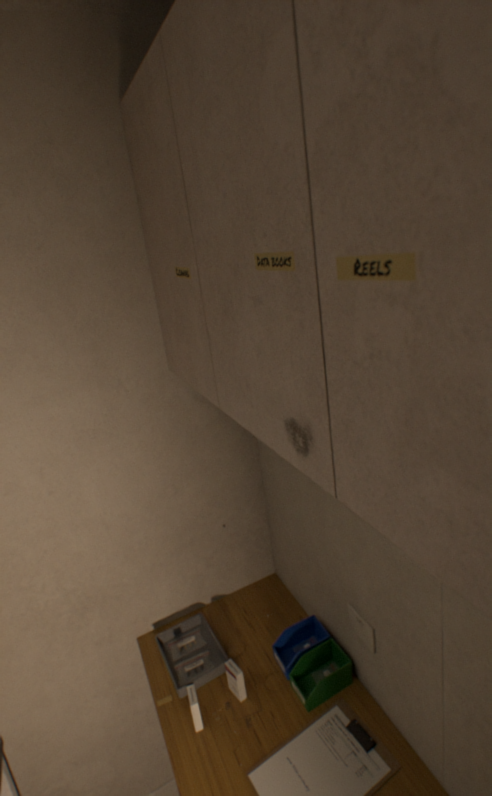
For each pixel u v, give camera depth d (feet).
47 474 4.710
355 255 1.673
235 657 5.071
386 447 1.773
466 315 1.291
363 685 4.558
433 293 1.381
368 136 1.474
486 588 1.465
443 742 3.534
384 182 1.457
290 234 2.050
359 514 2.072
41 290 4.338
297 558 5.386
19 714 5.122
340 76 1.526
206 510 5.584
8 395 4.406
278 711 4.438
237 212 2.498
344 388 1.944
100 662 5.409
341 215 1.692
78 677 5.330
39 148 4.097
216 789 3.893
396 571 3.571
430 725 3.637
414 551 1.764
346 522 4.115
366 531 3.839
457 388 1.382
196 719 4.333
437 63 1.189
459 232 1.248
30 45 3.917
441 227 1.298
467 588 1.545
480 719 3.069
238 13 2.012
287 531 5.477
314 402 2.210
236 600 5.858
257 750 4.135
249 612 5.642
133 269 4.647
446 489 1.526
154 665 5.134
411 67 1.264
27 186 4.119
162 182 3.618
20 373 4.410
